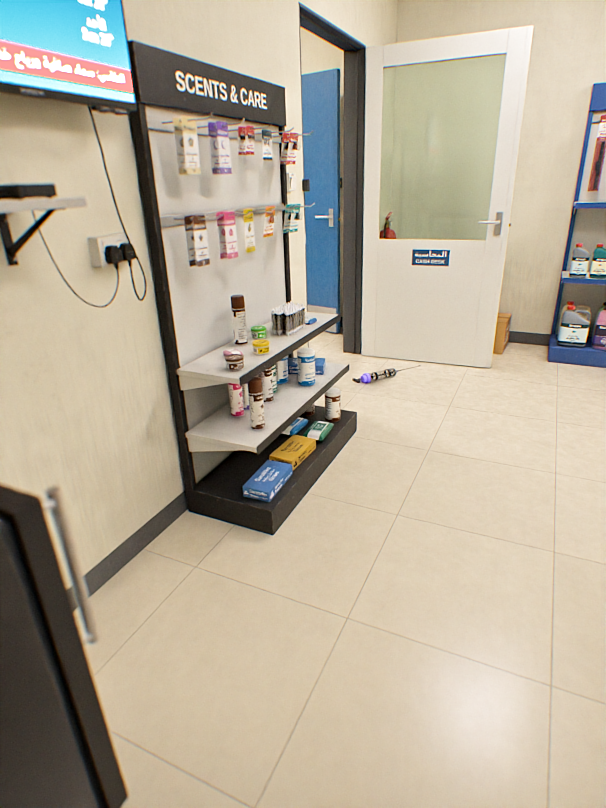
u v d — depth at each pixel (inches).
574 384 132.29
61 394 59.43
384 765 47.53
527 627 61.61
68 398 60.43
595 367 143.38
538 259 154.39
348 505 86.13
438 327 145.88
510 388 131.14
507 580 68.93
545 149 143.00
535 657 57.71
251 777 46.93
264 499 79.63
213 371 73.58
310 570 71.98
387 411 120.51
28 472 56.90
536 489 88.68
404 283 144.88
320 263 175.87
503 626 61.88
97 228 60.57
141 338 70.20
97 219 60.37
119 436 69.14
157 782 46.75
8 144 49.27
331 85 151.50
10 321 52.27
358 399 127.65
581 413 116.17
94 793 38.38
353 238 147.38
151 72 61.37
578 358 144.61
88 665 35.15
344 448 104.52
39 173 52.71
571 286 152.16
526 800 44.38
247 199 86.69
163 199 68.15
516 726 50.49
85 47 50.73
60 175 54.98
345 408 122.86
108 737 38.23
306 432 98.17
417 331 148.80
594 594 66.07
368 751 48.77
